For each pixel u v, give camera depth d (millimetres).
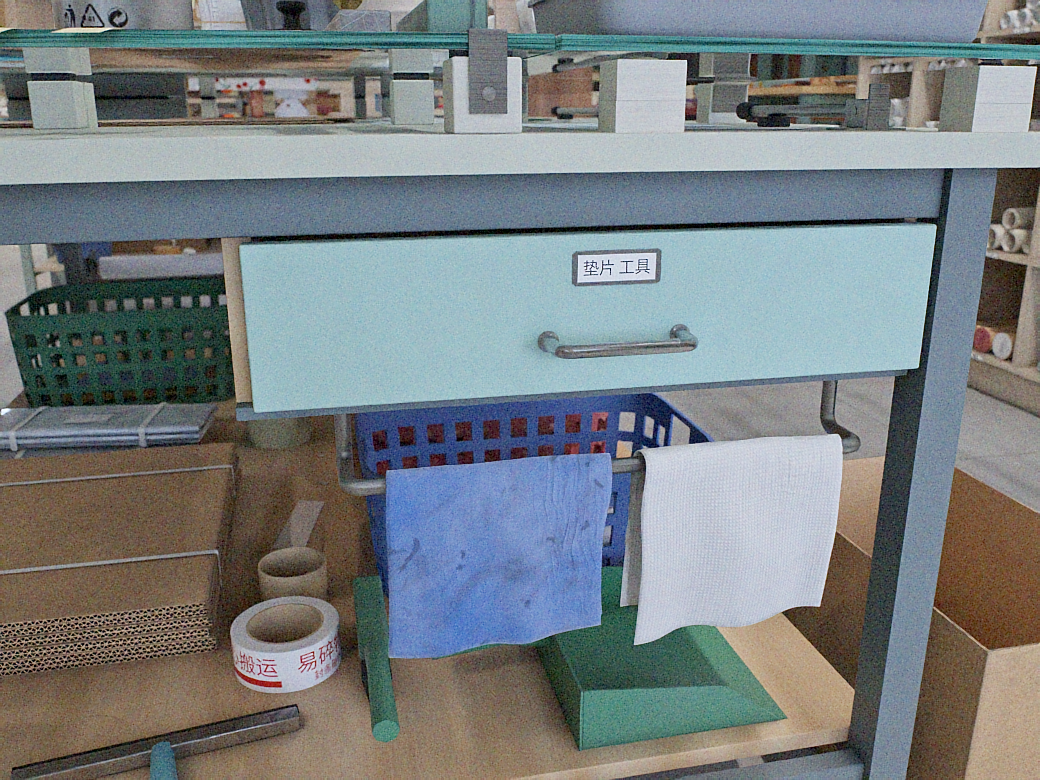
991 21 2422
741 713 869
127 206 573
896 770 847
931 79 2745
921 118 2774
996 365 2474
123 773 811
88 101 941
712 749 845
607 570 1071
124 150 529
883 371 744
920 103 2759
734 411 2425
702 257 657
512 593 668
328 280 605
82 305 2047
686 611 721
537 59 661
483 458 1351
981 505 1196
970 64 707
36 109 893
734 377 691
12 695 920
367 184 601
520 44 559
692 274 660
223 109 3815
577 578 683
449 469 646
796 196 668
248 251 589
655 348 630
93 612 951
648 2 583
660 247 648
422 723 880
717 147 605
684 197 650
